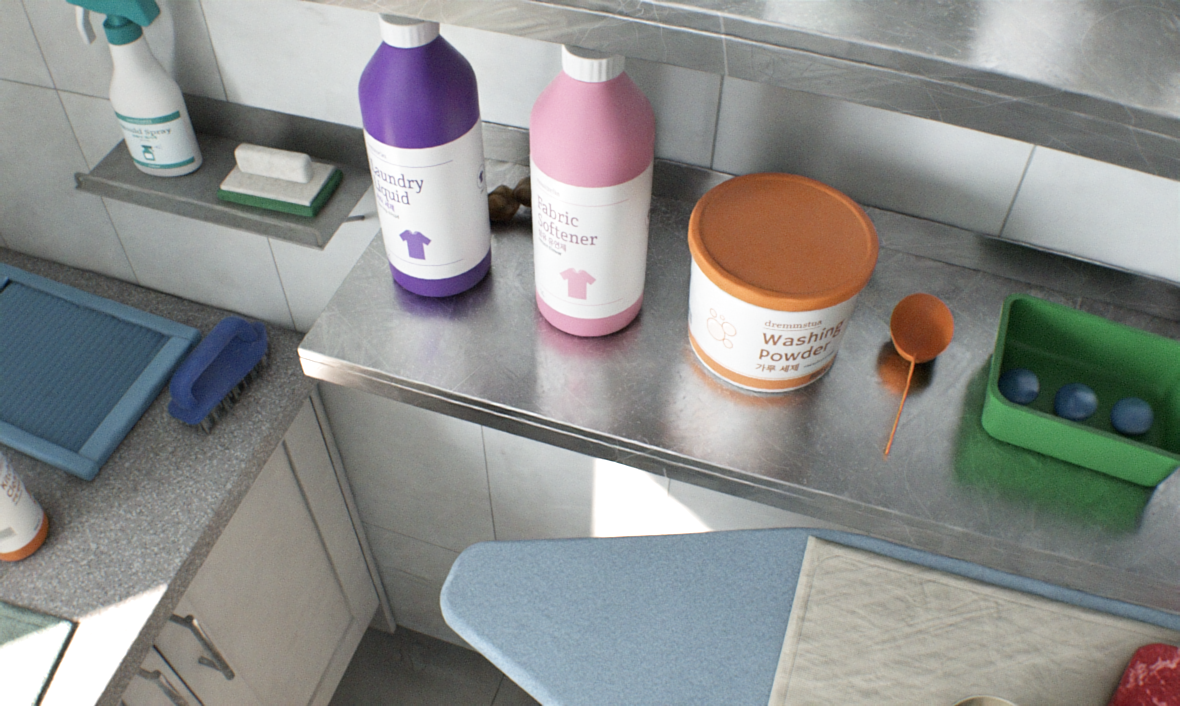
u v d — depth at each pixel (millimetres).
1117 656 908
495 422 751
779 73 455
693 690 900
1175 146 407
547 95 647
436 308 797
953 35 433
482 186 752
